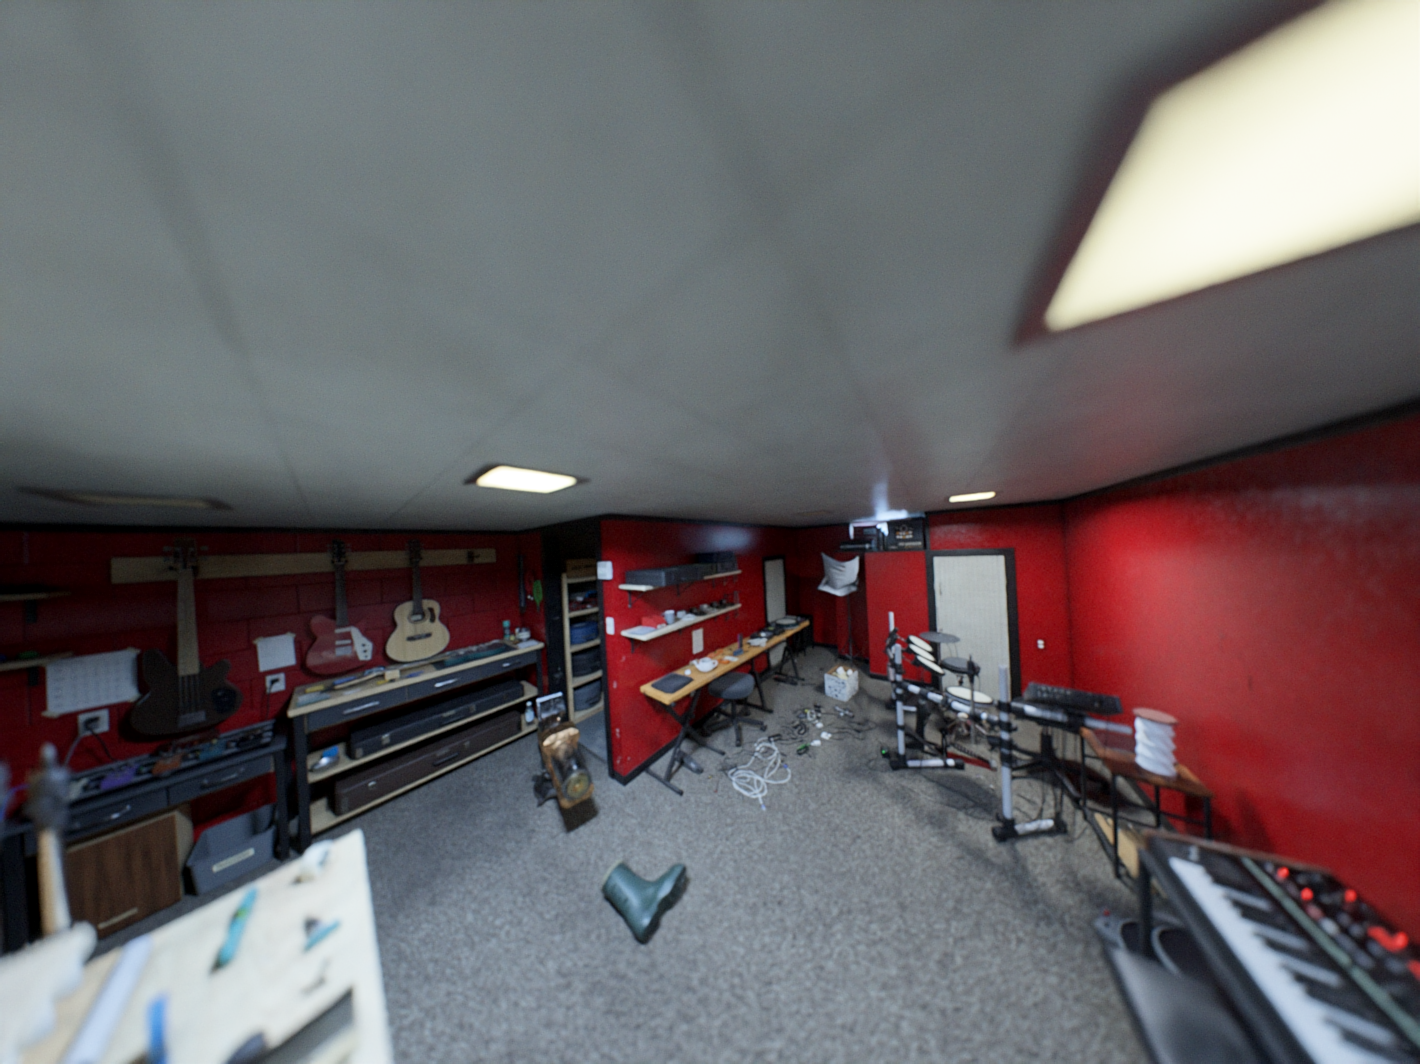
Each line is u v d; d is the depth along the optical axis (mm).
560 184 221
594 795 2057
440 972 1161
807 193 237
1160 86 177
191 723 1598
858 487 1610
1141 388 594
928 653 2510
